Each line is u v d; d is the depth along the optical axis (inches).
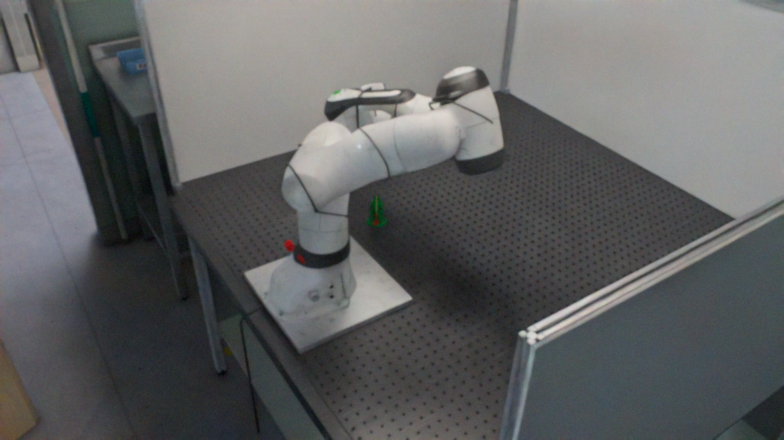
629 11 76.64
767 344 44.97
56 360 96.25
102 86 103.43
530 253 67.80
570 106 89.20
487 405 52.18
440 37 87.69
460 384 53.82
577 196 76.53
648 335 31.76
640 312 29.78
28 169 137.72
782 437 75.60
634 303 28.90
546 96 92.42
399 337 57.88
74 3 95.25
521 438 29.48
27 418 85.75
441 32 87.35
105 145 108.54
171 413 89.24
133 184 111.94
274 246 67.76
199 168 77.34
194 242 70.21
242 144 78.97
